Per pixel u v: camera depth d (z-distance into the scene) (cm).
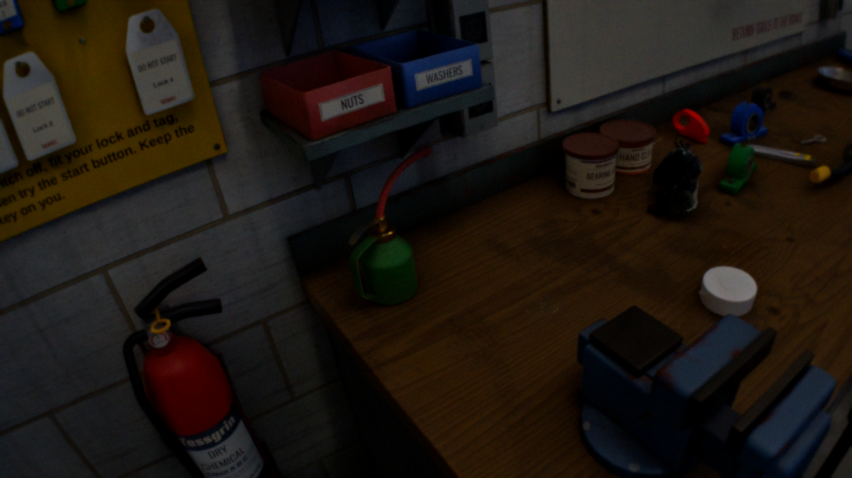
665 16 111.7
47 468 81.0
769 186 96.0
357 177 91.2
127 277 77.2
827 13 152.9
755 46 139.0
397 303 81.6
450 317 78.0
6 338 69.7
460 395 65.7
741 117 109.7
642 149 103.2
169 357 74.5
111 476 88.8
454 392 66.2
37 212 65.4
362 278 88.4
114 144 67.8
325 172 79.9
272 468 96.4
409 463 84.0
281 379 100.2
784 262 76.8
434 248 93.0
